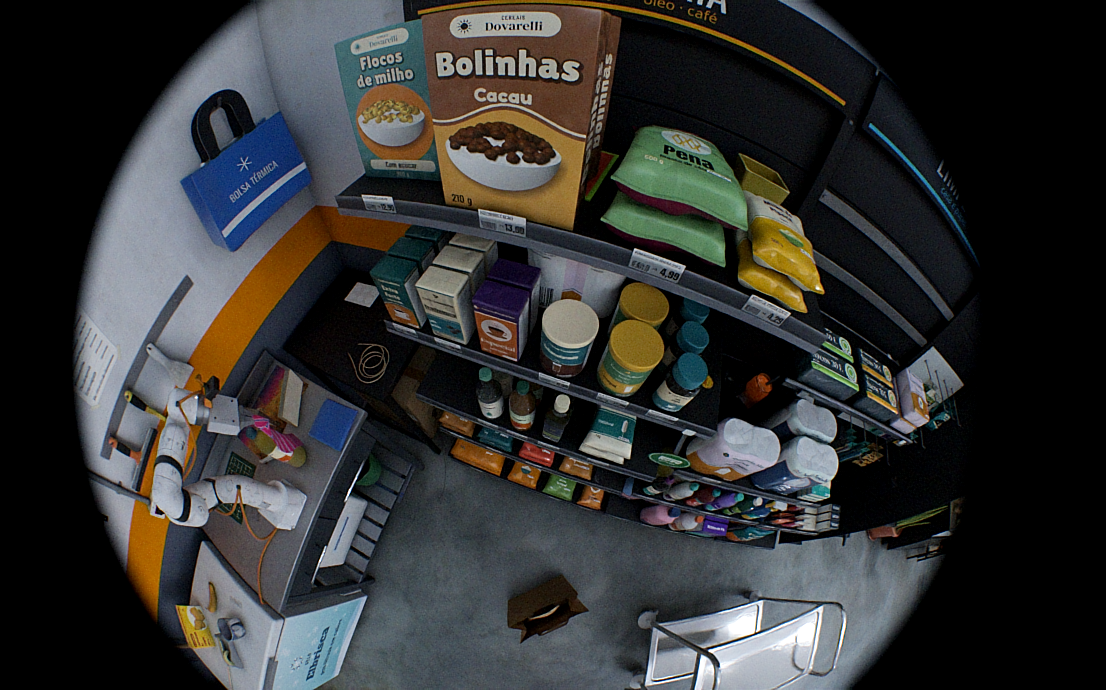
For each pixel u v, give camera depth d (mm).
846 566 1209
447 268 584
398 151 397
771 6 131
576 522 1560
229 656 354
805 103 261
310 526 749
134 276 335
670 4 215
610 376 592
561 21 160
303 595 729
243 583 603
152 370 468
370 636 1144
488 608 1307
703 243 311
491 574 1406
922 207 213
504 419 959
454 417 1213
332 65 463
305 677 633
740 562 1388
